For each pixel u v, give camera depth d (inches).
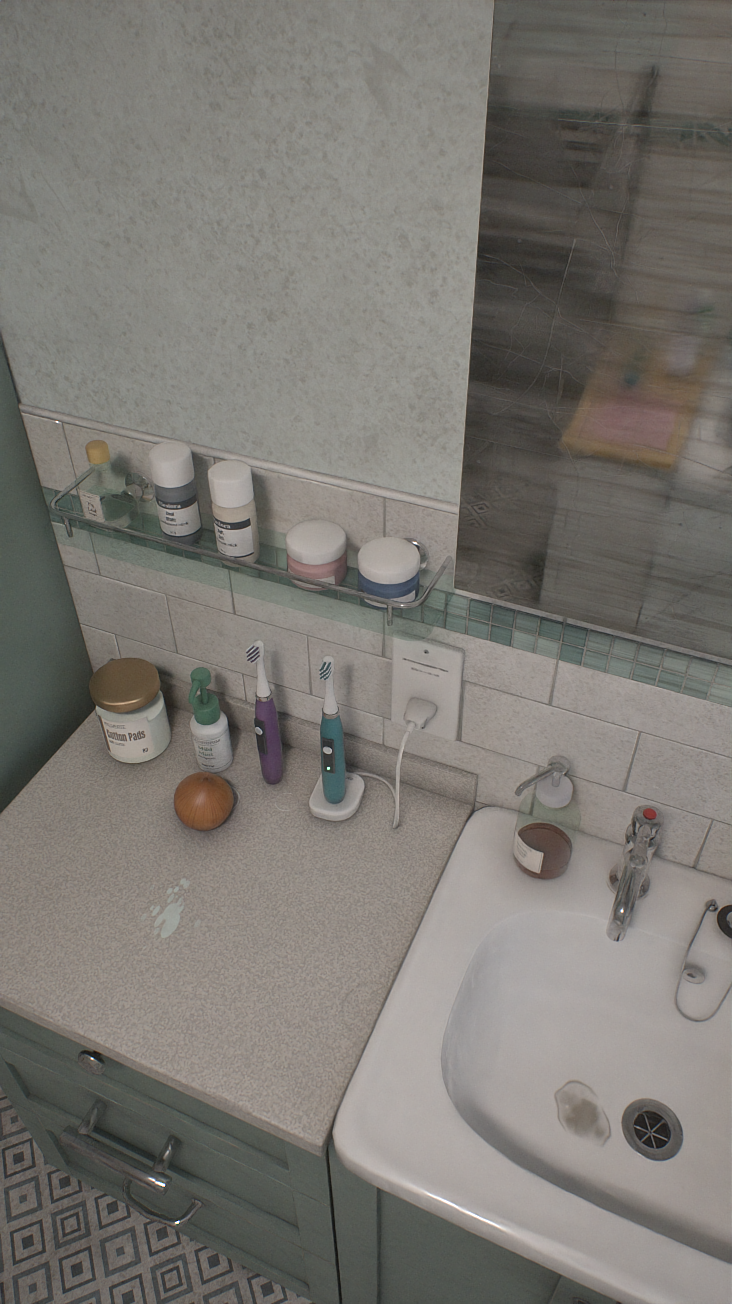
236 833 46.38
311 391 36.75
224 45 29.84
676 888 43.69
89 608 51.03
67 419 42.58
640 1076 42.76
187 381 38.92
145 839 46.15
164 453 37.80
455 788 47.19
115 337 39.00
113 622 50.95
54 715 52.26
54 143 34.48
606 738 41.58
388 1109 36.43
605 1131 41.01
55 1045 45.45
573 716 41.55
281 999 39.98
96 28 31.17
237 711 50.58
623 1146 40.56
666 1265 32.52
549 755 43.71
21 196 36.51
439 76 27.90
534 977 45.18
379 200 30.95
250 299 35.26
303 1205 44.35
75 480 41.93
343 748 44.40
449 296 32.04
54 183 35.55
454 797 47.68
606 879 44.09
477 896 43.46
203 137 32.03
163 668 51.74
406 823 46.78
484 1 26.24
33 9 31.63
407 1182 34.32
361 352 34.77
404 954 41.50
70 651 52.05
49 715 51.83
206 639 48.61
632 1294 31.85
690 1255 32.78
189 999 40.00
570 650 39.25
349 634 44.04
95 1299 59.73
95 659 53.88
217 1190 49.61
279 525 41.48
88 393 41.58
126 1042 38.64
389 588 36.19
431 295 32.28
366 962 41.22
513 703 42.54
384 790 48.33
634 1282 31.97
